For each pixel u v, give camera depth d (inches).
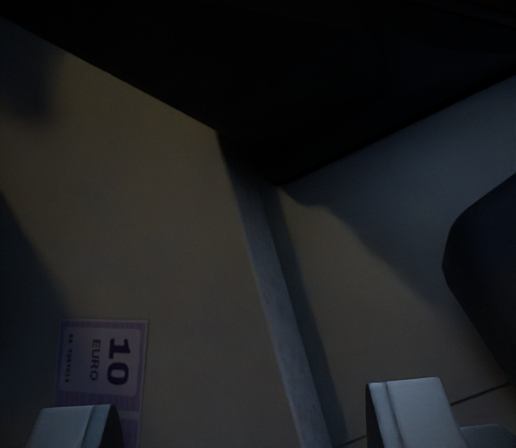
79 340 22.60
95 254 22.94
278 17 16.25
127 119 23.31
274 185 21.76
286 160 21.02
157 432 21.01
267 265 21.26
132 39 15.72
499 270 13.38
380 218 20.91
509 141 19.77
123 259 22.47
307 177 22.04
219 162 21.66
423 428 3.16
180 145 22.32
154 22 15.45
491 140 19.98
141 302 21.95
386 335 20.27
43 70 25.17
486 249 13.54
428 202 20.42
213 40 16.38
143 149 22.86
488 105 20.17
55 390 22.69
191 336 21.08
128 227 22.60
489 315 13.68
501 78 19.77
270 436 19.60
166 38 15.95
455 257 14.02
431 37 12.52
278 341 20.18
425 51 19.85
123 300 22.23
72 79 24.55
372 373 20.25
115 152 23.28
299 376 20.34
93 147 23.68
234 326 20.58
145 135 22.92
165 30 15.74
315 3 11.13
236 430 20.03
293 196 22.13
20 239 24.31
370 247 20.89
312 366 20.99
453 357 19.43
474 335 19.30
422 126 20.85
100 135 23.65
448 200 20.20
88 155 23.71
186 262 21.55
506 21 12.74
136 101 23.29
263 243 21.55
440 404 3.30
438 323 19.75
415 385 3.46
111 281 22.52
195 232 21.60
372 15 11.67
